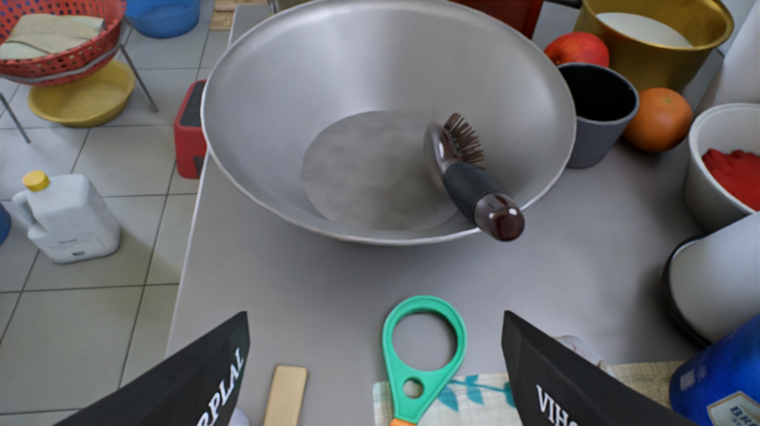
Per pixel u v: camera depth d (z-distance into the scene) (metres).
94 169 1.476
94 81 1.697
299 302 0.368
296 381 0.323
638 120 0.453
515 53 0.427
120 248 1.311
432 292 0.377
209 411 0.099
